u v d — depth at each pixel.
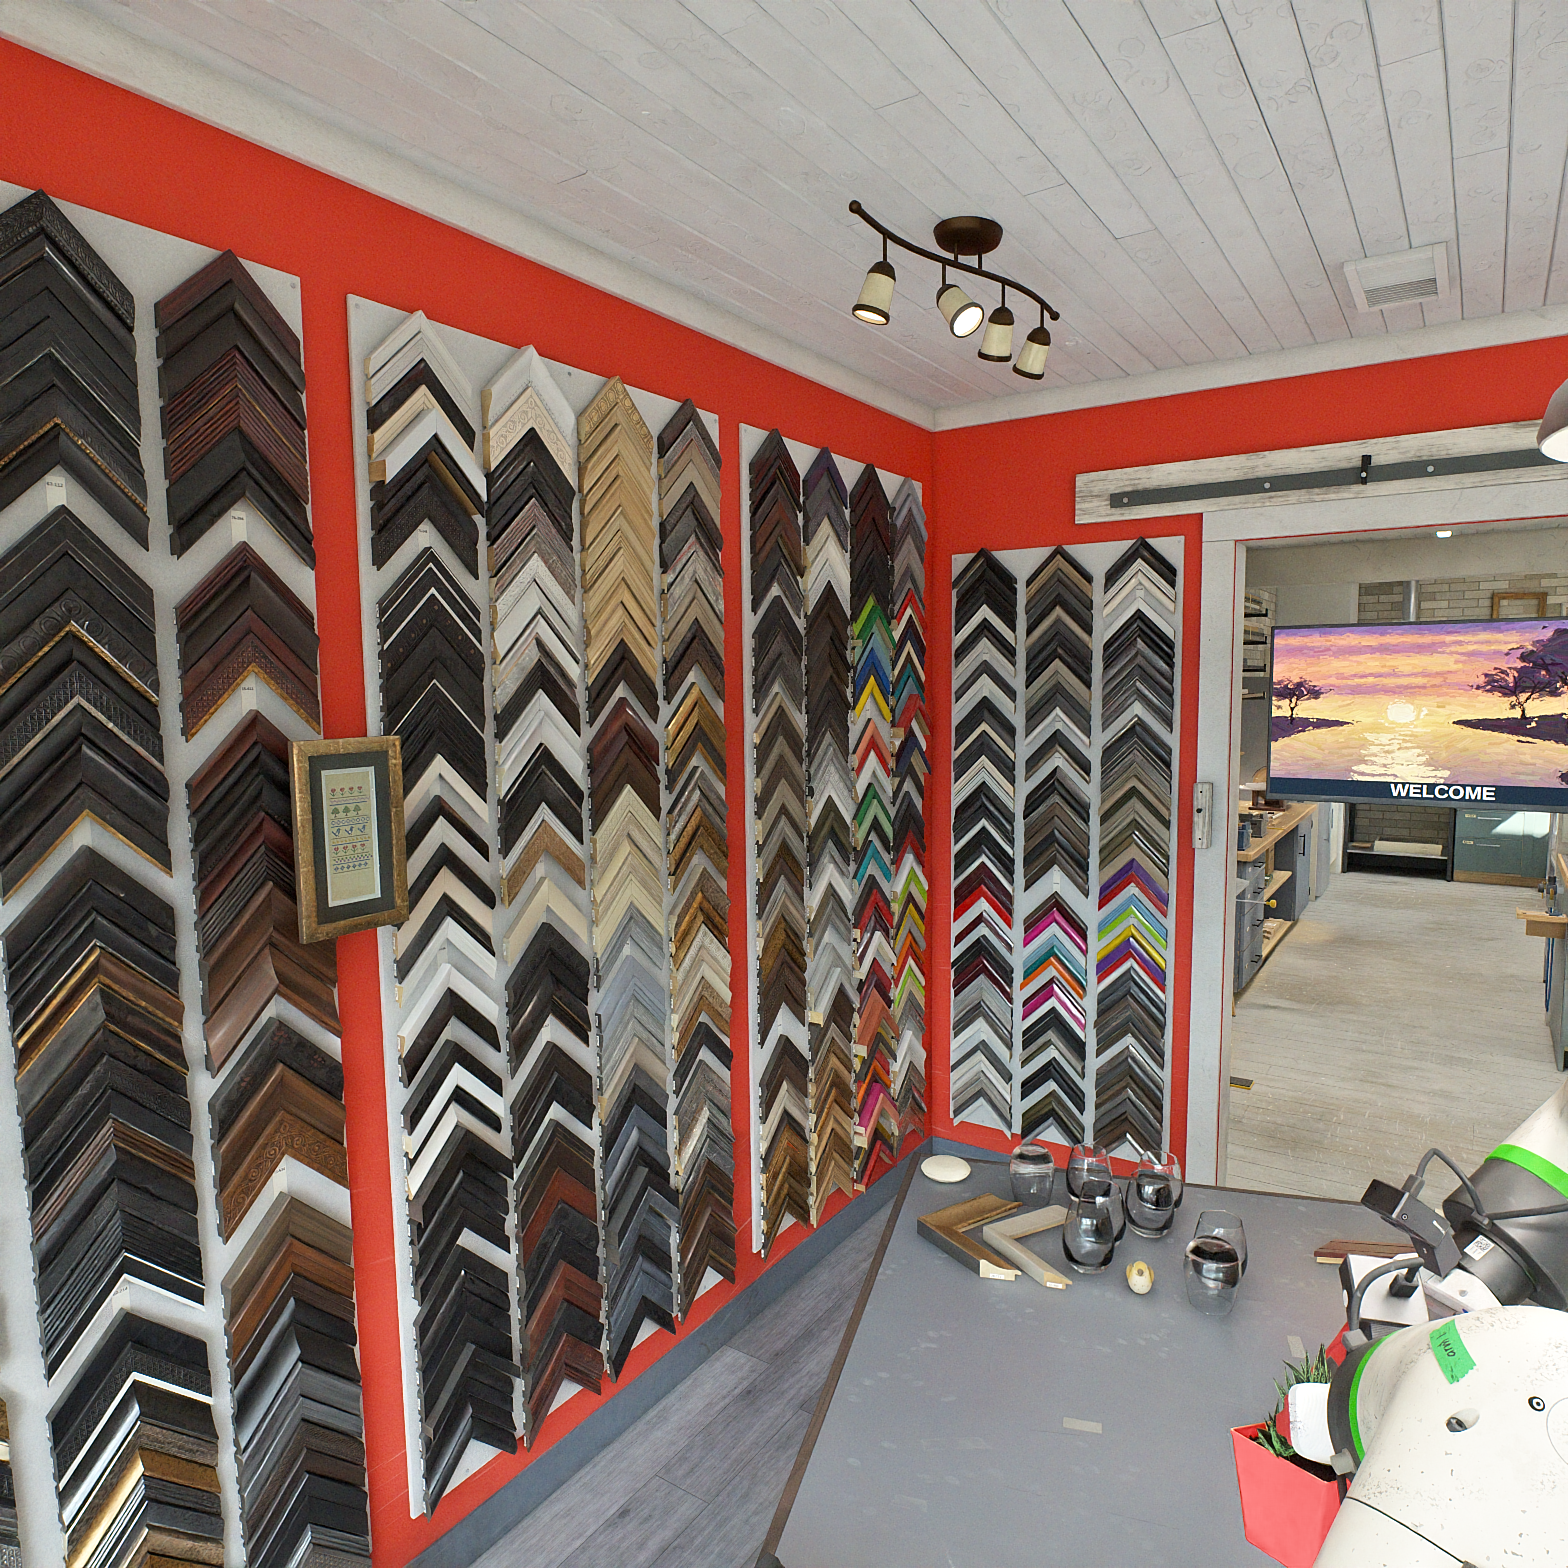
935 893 3.808
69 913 1.449
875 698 3.348
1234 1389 1.379
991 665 3.591
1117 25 1.494
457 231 1.972
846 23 1.484
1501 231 2.200
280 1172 1.746
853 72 1.606
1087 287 2.510
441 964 2.003
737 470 2.733
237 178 1.625
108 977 1.496
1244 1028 5.361
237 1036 1.642
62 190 1.426
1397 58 1.576
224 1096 1.634
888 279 2.001
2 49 1.359
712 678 2.629
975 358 3.059
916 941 3.690
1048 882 3.551
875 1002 3.417
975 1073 3.748
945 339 2.885
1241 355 3.051
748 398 2.759
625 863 2.390
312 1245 1.781
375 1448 1.937
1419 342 2.818
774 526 2.827
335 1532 1.839
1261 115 1.745
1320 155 1.873
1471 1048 5.017
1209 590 3.176
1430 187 1.999
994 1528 1.158
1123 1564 1.107
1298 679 2.894
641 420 2.368
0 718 1.369
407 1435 1.986
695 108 1.704
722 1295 2.838
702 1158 2.683
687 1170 2.634
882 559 3.331
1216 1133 3.307
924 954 3.786
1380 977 6.227
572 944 2.293
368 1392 1.920
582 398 2.245
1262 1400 1.357
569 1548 2.174
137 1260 1.539
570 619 2.218
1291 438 3.030
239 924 1.637
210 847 1.601
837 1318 2.962
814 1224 3.171
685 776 2.592
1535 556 6.785
